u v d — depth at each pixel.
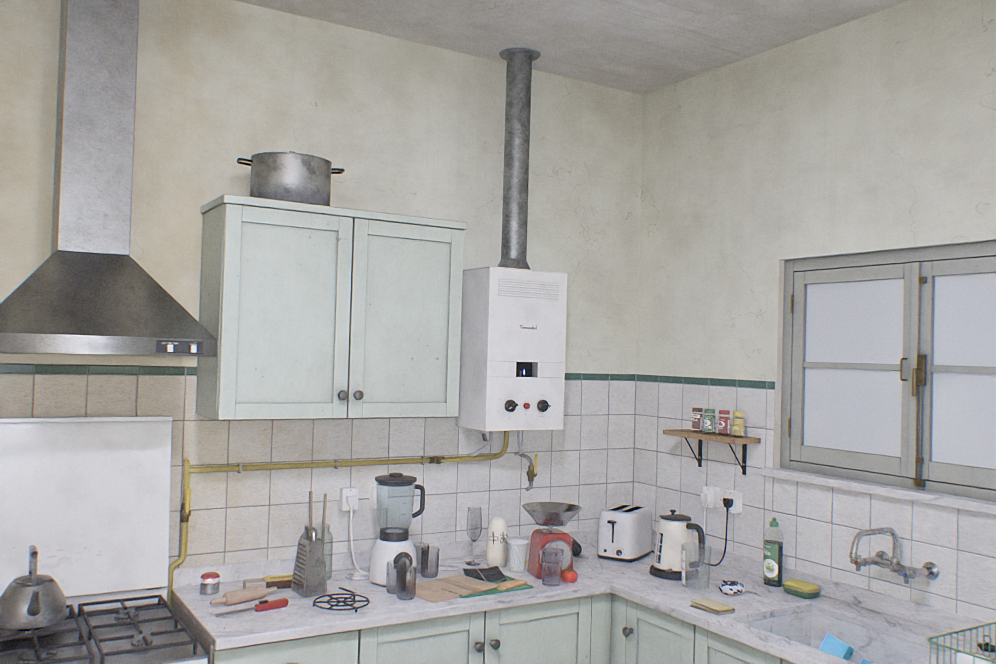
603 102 3.944
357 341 2.999
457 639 2.885
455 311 3.197
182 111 3.002
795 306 3.315
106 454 2.818
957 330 2.792
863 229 3.046
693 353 3.726
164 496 2.900
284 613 2.706
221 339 2.764
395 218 3.068
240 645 2.481
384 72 3.392
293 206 2.879
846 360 3.136
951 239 2.774
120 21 2.697
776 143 3.387
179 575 2.963
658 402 3.891
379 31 3.352
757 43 3.363
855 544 2.718
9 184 2.733
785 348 3.348
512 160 3.506
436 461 3.446
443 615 2.815
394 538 3.070
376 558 3.058
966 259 2.758
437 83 3.511
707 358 3.656
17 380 2.735
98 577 2.780
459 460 3.474
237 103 3.099
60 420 2.743
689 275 3.764
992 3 2.691
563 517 3.193
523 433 3.705
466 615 2.894
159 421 2.909
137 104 2.928
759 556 3.373
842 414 3.141
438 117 3.512
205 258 2.970
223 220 2.790
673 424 3.803
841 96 3.143
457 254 3.202
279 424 3.164
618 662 3.167
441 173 3.518
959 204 2.756
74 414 2.818
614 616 3.195
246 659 2.519
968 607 2.677
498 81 3.659
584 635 3.143
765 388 3.379
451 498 3.525
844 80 3.135
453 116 3.547
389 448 3.387
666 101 3.928
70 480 2.759
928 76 2.861
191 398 3.006
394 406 3.070
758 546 3.379
